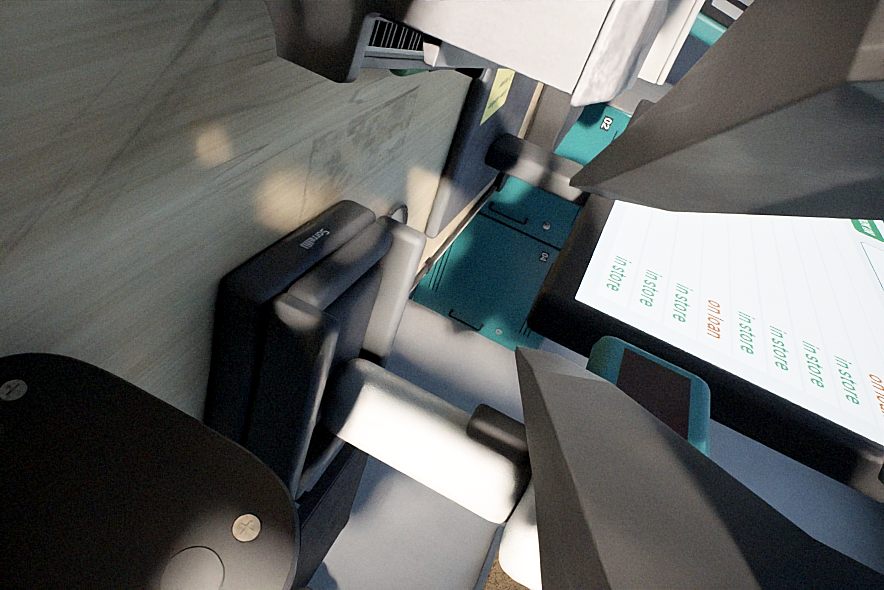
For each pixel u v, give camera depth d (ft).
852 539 7.204
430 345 7.799
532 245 6.851
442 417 0.963
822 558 0.276
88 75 0.471
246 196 0.761
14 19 0.399
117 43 0.482
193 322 0.781
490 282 7.315
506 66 0.372
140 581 0.399
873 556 7.094
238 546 0.422
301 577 4.580
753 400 1.010
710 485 0.306
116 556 0.406
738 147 0.230
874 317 1.395
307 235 0.910
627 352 0.878
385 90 1.013
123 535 0.415
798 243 1.637
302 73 0.753
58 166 0.483
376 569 5.469
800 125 0.195
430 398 0.990
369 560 5.513
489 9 0.365
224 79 0.623
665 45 2.840
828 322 1.302
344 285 0.873
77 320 0.583
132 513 0.425
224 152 0.678
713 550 0.251
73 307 0.570
